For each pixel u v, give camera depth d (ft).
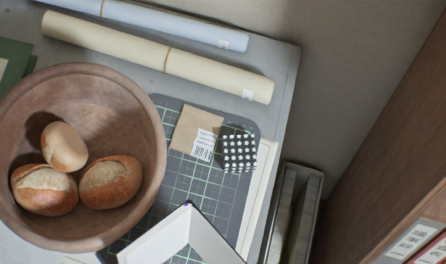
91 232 3.387
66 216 3.474
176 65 3.808
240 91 3.810
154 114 3.279
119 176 3.349
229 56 4.002
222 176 3.704
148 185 3.409
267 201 3.681
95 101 3.545
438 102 3.164
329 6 3.744
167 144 3.749
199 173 3.700
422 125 3.365
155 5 4.176
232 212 3.631
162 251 3.284
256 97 3.810
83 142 3.540
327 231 5.570
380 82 4.268
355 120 4.771
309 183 5.543
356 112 4.672
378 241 3.718
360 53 4.054
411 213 3.229
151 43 3.839
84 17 4.026
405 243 3.769
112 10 3.943
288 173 5.562
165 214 3.596
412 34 3.755
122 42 3.820
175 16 3.957
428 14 3.566
